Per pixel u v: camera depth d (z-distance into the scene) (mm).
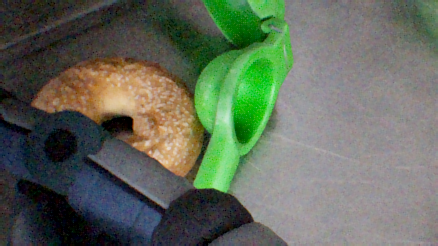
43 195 170
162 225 144
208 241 142
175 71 444
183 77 443
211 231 142
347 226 395
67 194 154
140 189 149
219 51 462
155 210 146
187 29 470
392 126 449
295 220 392
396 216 406
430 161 436
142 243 147
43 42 433
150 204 147
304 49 478
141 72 402
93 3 449
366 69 477
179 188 150
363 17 510
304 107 445
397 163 430
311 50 479
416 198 416
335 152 427
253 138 412
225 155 367
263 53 391
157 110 389
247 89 423
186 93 402
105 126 408
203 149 411
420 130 451
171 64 448
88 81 393
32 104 386
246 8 469
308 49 479
